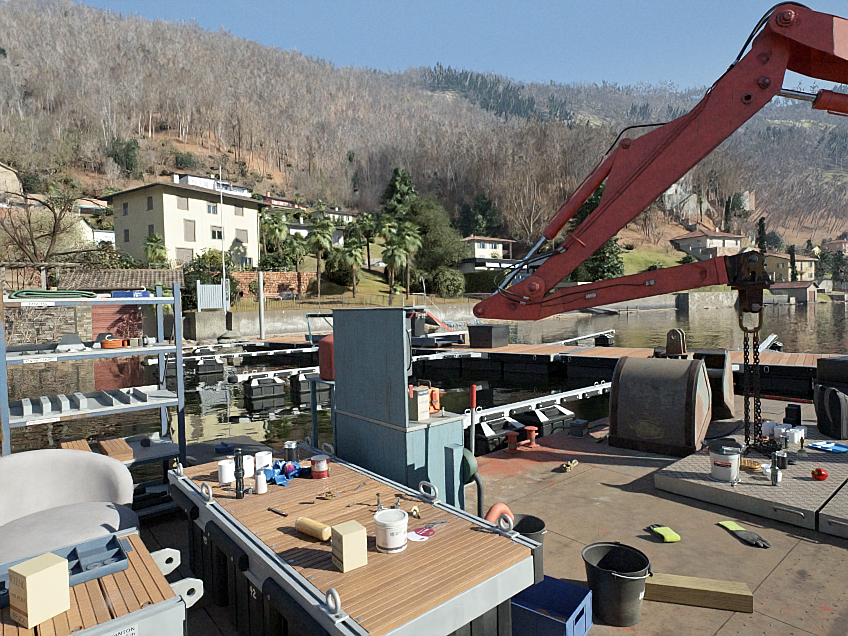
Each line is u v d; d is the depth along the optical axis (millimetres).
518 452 4955
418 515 2081
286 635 1937
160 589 1339
